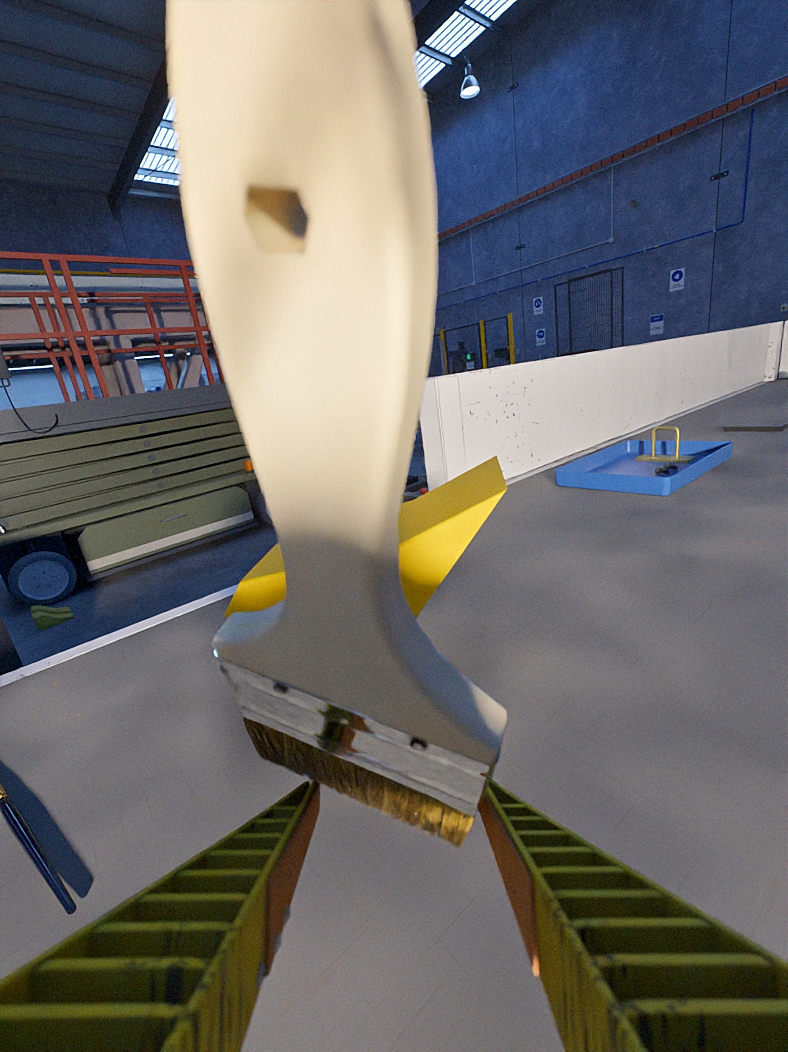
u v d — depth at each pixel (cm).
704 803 26.7
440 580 35.0
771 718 31.8
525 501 87.6
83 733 40.7
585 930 7.4
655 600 48.1
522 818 11.7
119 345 524.0
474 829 27.2
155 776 34.7
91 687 47.6
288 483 6.7
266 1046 19.5
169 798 32.5
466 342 1546.0
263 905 8.7
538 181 1224.1
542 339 1348.1
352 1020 19.8
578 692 36.8
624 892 8.4
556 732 33.2
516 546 67.2
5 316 464.4
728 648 39.3
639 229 1091.5
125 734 39.8
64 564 340.9
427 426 86.6
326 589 8.0
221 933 7.5
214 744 37.0
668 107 987.3
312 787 14.1
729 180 951.9
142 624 60.1
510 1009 19.5
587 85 1080.9
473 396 92.6
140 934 7.5
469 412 92.6
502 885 24.1
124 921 8.1
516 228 1305.2
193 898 8.3
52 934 25.0
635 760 30.1
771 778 27.6
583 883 9.1
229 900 8.3
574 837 10.6
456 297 1520.9
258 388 5.7
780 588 46.9
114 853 29.1
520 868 9.5
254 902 8.2
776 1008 5.8
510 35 1168.9
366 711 10.6
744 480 81.1
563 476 92.3
